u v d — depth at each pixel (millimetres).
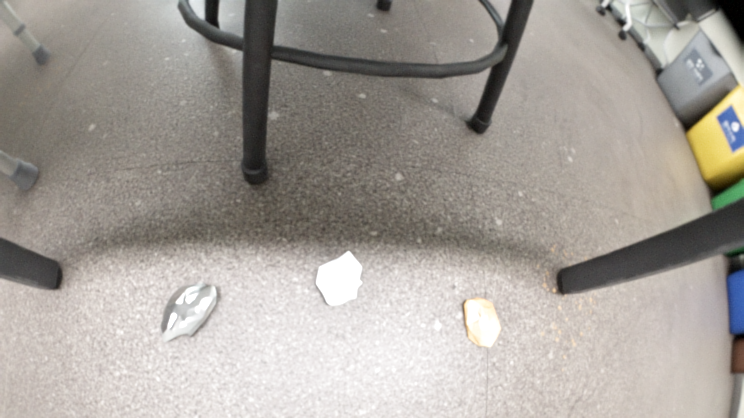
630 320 318
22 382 234
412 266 298
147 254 278
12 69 318
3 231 263
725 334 381
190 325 256
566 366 294
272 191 300
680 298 348
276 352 273
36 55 294
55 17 357
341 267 269
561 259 319
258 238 291
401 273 296
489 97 280
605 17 697
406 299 292
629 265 195
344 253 295
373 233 301
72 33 340
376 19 373
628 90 478
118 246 277
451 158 327
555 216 330
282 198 300
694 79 343
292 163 308
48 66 320
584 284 261
